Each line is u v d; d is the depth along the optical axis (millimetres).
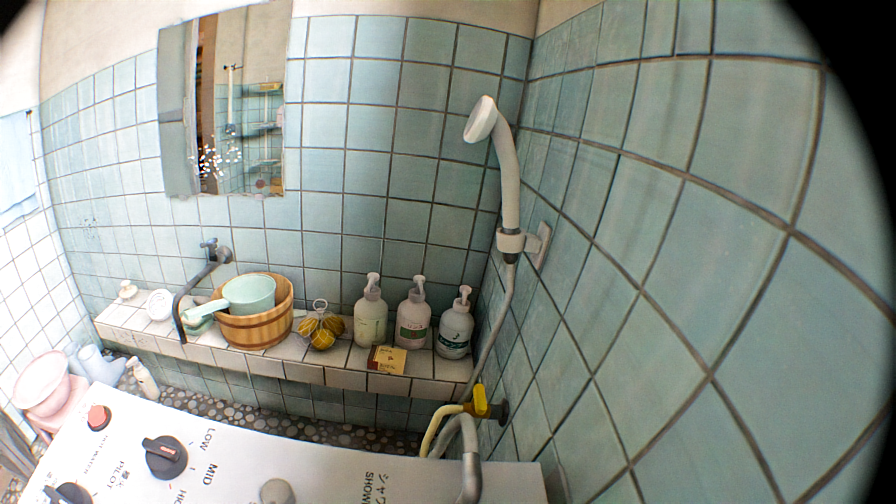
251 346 747
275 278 857
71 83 450
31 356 674
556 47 385
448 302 895
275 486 229
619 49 225
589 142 328
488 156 661
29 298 655
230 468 252
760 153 97
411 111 610
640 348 228
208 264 759
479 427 688
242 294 817
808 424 65
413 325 793
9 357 554
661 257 208
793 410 77
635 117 226
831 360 57
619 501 209
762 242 108
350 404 1020
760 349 108
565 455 320
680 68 148
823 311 64
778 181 88
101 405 250
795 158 70
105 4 321
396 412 1030
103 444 226
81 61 416
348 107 611
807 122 53
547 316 431
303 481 257
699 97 138
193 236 801
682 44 134
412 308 786
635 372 230
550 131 441
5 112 304
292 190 729
